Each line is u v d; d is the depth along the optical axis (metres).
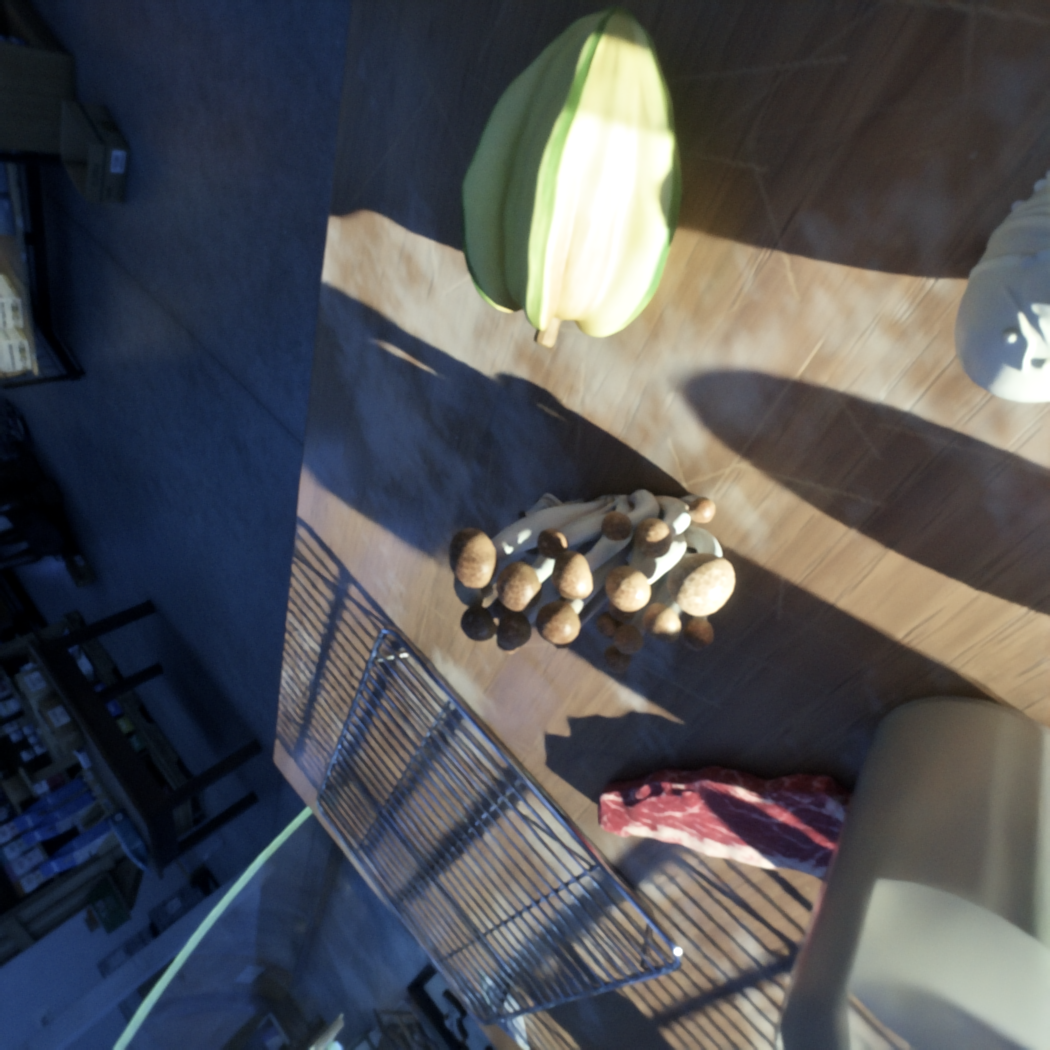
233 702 3.849
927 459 0.163
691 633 0.174
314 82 1.489
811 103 0.151
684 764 0.261
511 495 0.270
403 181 0.245
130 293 2.625
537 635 0.293
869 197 0.151
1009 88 0.129
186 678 4.404
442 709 0.318
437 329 0.262
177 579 3.669
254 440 2.366
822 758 0.217
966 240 0.142
